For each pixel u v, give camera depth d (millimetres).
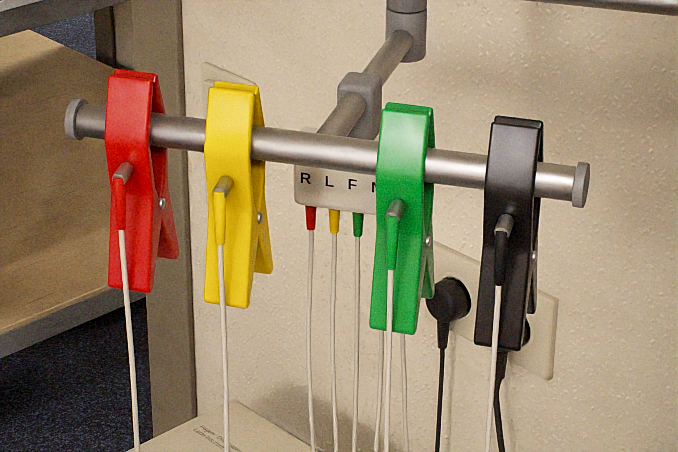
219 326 1874
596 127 1373
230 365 1883
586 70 1362
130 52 4354
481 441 1604
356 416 1165
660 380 1409
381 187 964
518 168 937
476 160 953
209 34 1719
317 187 1081
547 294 1474
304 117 1648
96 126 1009
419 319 1615
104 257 3326
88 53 4938
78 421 3236
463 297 1532
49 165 3702
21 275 3259
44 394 3319
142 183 1013
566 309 1464
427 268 1005
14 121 3913
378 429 1164
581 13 1347
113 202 1025
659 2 1085
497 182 942
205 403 1946
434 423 1648
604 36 1337
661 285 1375
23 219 3470
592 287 1433
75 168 3689
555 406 1513
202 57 1740
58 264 3300
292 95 1651
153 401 2007
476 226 1516
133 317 3587
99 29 4405
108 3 2999
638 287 1394
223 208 984
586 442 1498
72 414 3257
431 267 1013
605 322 1435
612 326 1430
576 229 1426
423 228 975
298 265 1731
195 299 1893
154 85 999
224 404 1048
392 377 1674
